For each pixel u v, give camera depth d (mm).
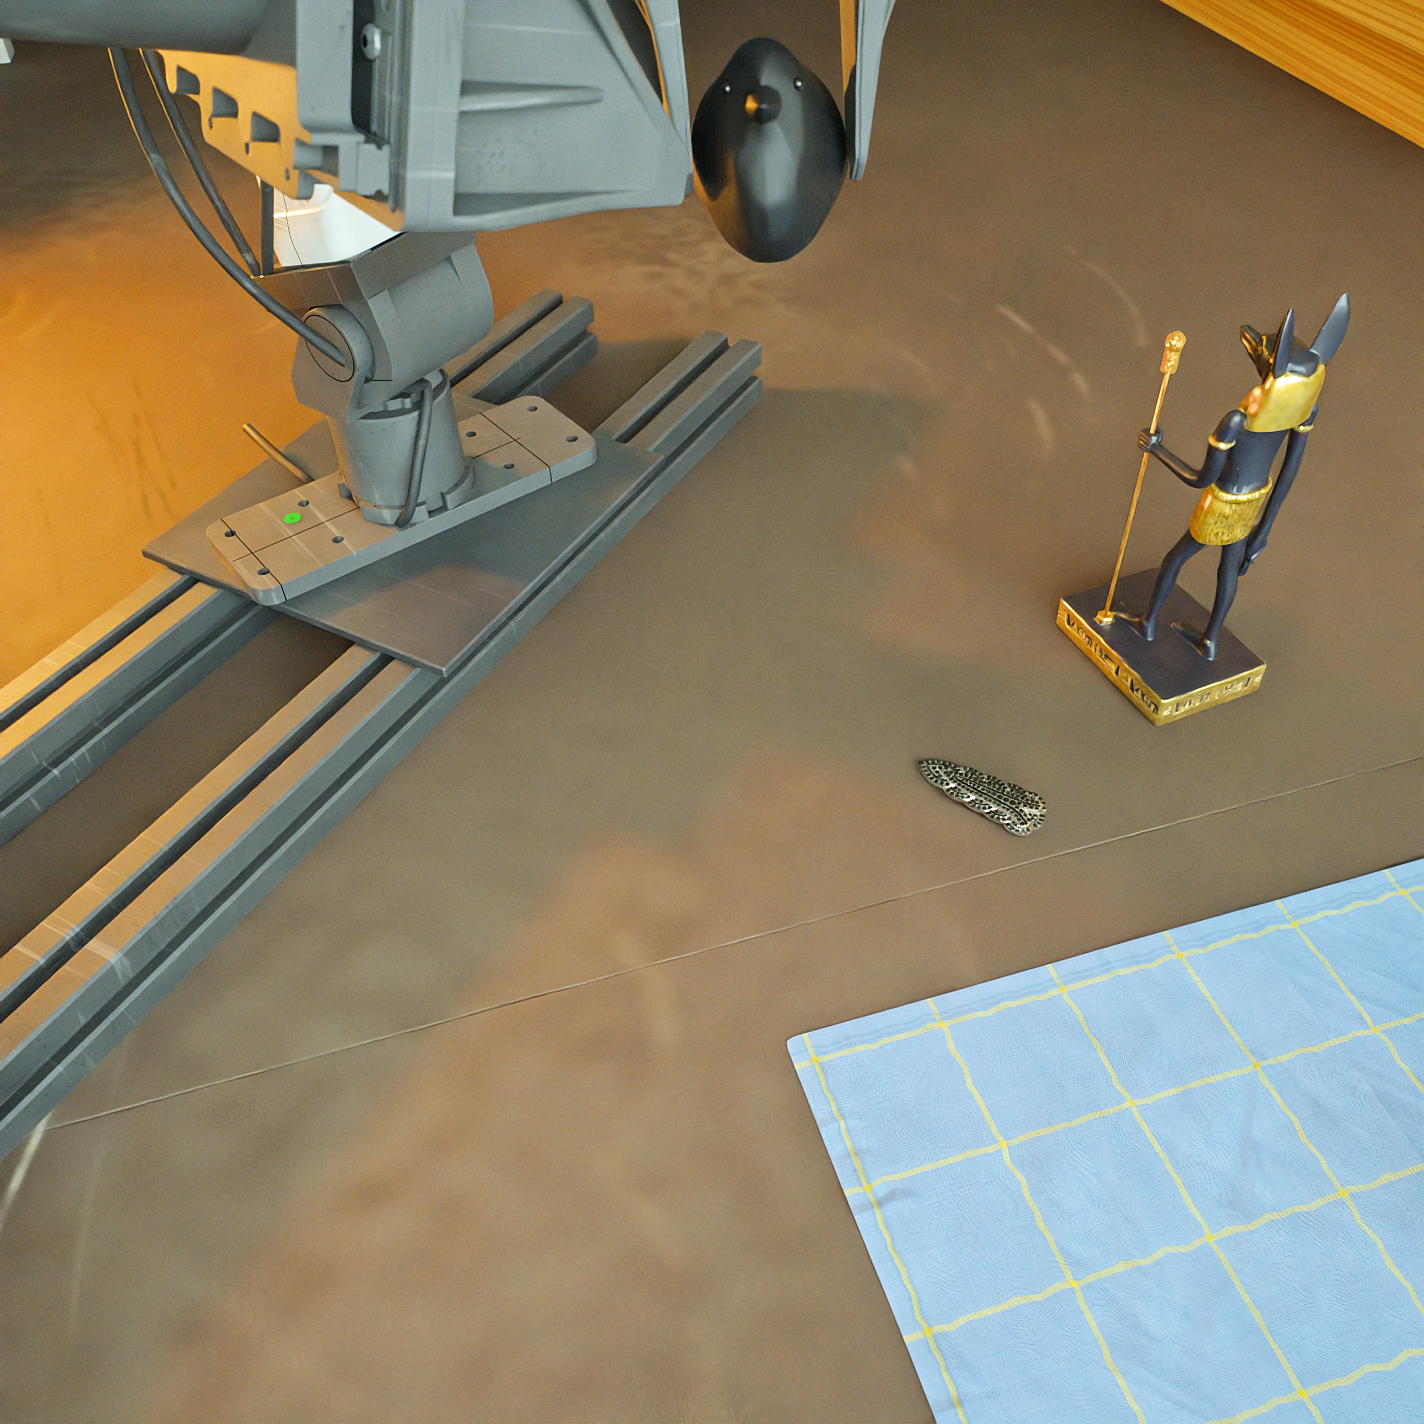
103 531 776
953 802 606
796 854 587
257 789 569
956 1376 429
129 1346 445
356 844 599
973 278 965
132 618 656
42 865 596
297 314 611
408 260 583
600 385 876
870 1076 506
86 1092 514
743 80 322
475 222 264
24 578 746
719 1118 497
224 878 549
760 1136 492
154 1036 531
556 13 271
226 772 577
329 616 641
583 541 684
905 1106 497
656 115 299
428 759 635
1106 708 646
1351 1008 521
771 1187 477
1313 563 720
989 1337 437
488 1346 441
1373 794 601
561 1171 484
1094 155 1114
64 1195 484
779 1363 435
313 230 567
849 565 732
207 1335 447
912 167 1108
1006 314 926
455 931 563
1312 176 1070
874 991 535
